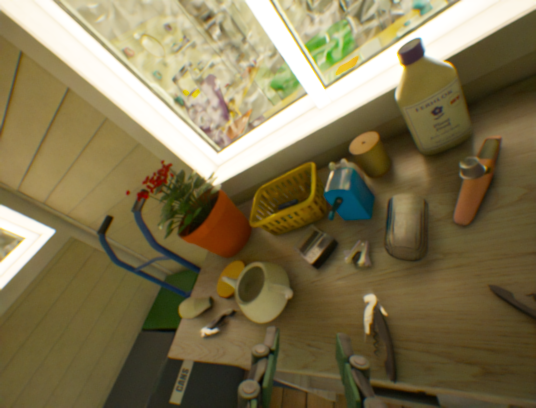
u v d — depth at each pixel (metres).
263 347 0.212
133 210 0.846
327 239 0.531
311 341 0.443
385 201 0.522
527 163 0.392
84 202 1.217
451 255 0.381
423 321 0.354
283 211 0.588
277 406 1.243
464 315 0.329
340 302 0.451
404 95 0.442
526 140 0.414
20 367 1.120
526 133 0.421
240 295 0.563
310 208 0.646
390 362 0.339
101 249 1.485
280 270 0.534
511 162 0.408
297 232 0.645
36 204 1.315
